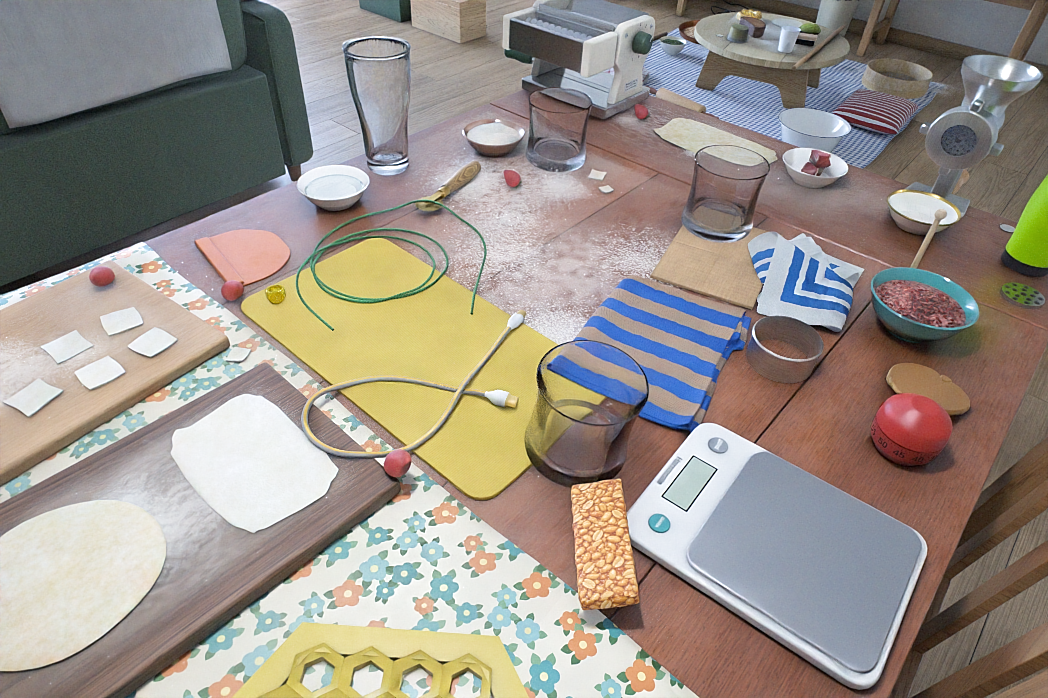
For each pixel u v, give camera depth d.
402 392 0.673
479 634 0.501
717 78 3.230
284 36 2.114
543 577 0.537
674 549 0.546
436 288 0.799
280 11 2.100
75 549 0.513
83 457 0.604
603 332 0.739
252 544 0.528
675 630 0.510
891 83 3.281
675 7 4.272
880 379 0.722
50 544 0.515
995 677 0.508
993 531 0.698
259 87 2.130
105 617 0.475
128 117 1.881
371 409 0.654
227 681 0.470
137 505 0.549
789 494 0.585
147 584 0.495
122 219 2.000
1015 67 0.918
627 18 1.164
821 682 0.486
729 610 0.523
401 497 0.587
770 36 3.162
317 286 0.792
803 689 0.482
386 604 0.515
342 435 0.613
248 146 2.196
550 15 1.149
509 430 0.642
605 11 1.186
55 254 1.904
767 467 0.606
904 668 0.678
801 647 0.491
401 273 0.818
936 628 0.670
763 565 0.533
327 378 0.683
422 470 0.609
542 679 0.479
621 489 0.574
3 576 0.495
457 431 0.638
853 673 0.478
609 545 0.526
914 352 0.757
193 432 0.605
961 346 0.768
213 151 2.114
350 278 0.806
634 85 1.190
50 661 0.454
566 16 1.140
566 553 0.554
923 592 0.542
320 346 0.717
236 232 0.872
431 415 0.652
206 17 1.892
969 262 0.897
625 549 0.519
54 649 0.458
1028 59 3.566
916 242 0.928
